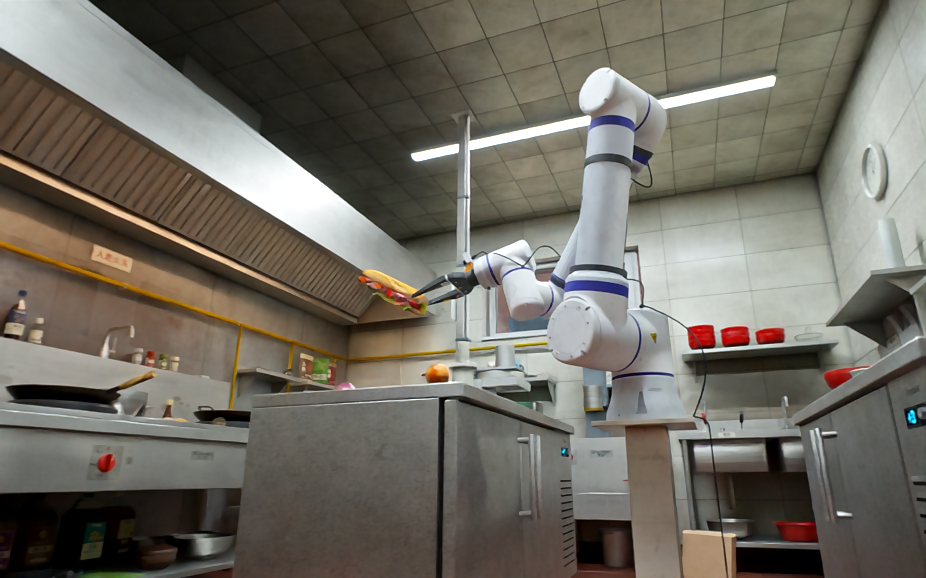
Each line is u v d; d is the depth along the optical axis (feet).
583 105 4.734
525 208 16.156
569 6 9.232
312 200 11.263
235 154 9.360
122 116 7.453
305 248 13.815
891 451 4.236
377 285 5.662
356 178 14.489
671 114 12.000
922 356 3.362
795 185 14.381
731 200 14.841
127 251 10.933
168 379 11.074
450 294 5.819
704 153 13.455
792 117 12.123
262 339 14.199
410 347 16.970
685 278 14.693
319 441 5.209
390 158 13.588
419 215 16.550
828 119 12.198
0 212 8.922
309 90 11.192
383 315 16.920
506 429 6.075
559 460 8.353
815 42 10.029
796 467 11.010
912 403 3.771
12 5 6.302
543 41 9.970
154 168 10.048
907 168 8.899
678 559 4.192
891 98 9.205
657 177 14.522
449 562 4.491
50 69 6.625
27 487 6.297
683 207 15.240
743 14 9.414
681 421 4.233
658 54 10.293
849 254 12.289
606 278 4.321
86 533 8.248
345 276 15.571
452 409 4.845
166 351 11.520
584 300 4.311
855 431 5.109
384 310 16.957
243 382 13.267
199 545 9.308
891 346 10.386
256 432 5.483
